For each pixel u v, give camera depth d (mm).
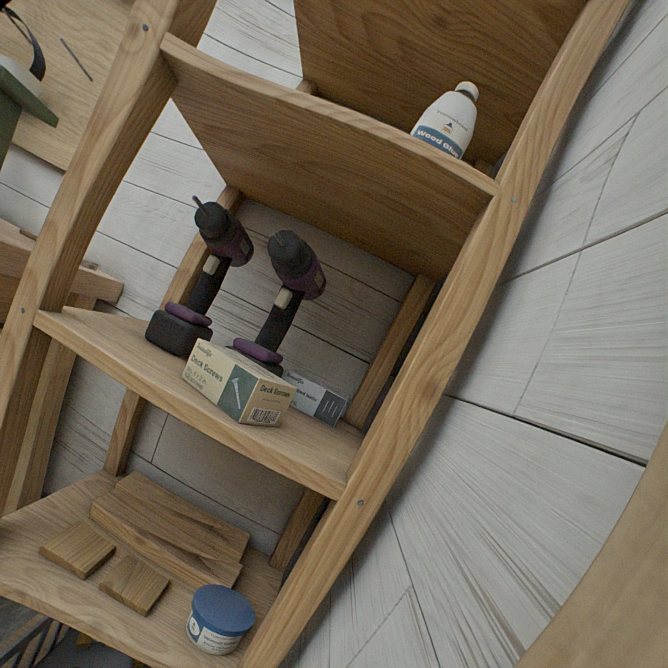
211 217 389
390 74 507
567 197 272
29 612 664
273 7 622
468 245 319
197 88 312
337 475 344
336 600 369
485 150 603
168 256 680
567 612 87
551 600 116
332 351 715
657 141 172
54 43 594
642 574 71
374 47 464
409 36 423
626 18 333
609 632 71
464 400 330
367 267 700
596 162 238
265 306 701
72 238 300
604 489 121
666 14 245
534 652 88
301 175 463
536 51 368
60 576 374
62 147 616
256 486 737
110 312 686
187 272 642
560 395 183
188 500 736
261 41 629
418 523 285
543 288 260
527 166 303
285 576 762
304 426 477
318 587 339
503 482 200
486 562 173
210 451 726
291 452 341
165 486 731
